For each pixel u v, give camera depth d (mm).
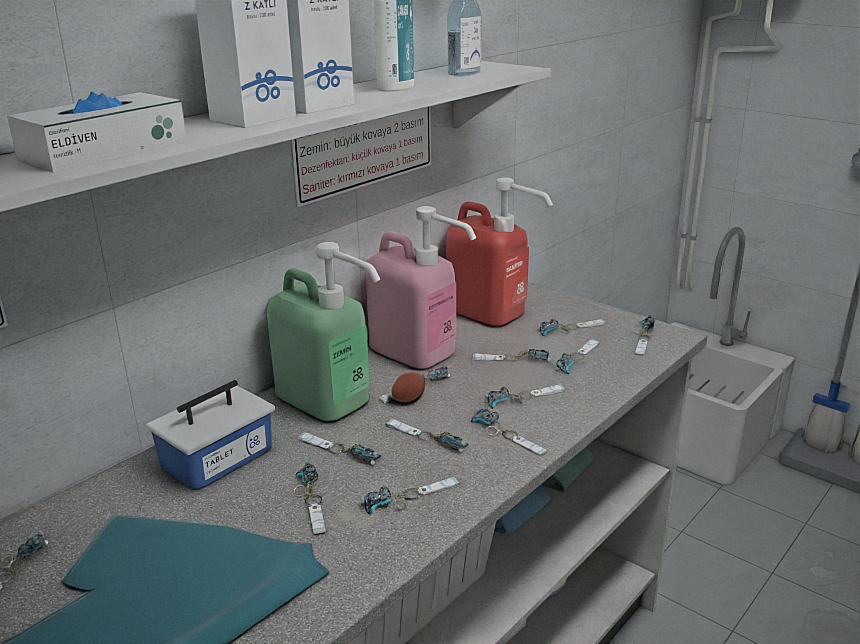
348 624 1159
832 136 2709
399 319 1798
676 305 3322
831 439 2952
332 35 1423
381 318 1838
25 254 1285
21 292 1297
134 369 1498
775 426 3114
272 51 1338
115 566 1257
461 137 2031
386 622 1519
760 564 2515
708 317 3244
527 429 1603
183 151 1205
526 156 2270
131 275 1440
